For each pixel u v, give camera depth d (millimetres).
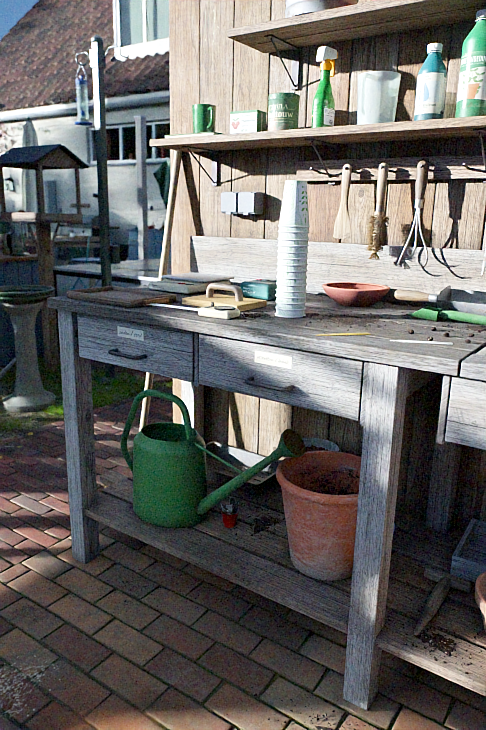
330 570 1513
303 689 1432
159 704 1377
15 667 1482
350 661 1368
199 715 1348
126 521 1799
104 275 3760
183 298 1645
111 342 1636
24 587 1791
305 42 1746
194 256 2178
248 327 1335
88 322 1675
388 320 1465
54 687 1419
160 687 1426
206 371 1455
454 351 1139
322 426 2038
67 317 1714
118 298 1587
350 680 1379
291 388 1304
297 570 1577
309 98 1829
